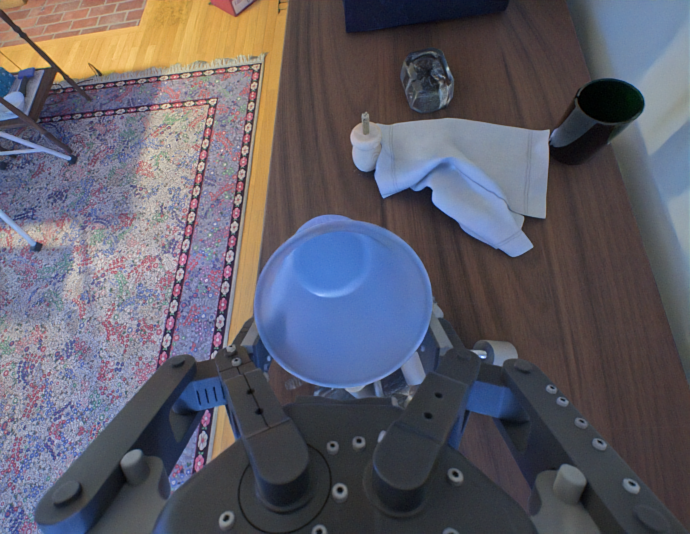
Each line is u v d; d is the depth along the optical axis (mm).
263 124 1488
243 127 1495
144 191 1460
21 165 1651
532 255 325
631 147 369
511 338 302
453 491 69
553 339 296
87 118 1691
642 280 301
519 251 316
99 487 71
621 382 277
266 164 1407
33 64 1946
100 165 1559
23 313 1341
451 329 140
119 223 1421
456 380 95
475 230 327
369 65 447
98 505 70
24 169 1637
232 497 69
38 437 1151
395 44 452
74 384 1198
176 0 1932
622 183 335
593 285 306
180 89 1652
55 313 1316
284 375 324
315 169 402
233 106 1551
